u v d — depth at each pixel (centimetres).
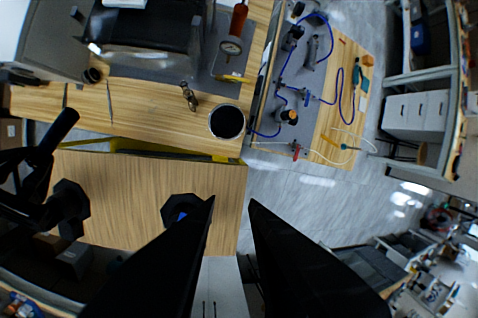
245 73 44.8
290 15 39.6
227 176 54.1
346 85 49.8
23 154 12.7
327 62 45.9
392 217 211.3
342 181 160.2
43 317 36.2
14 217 8.6
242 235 150.0
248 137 55.7
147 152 94.2
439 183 102.8
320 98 48.3
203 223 5.6
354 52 47.4
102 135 106.0
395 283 110.0
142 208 51.0
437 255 175.9
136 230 52.4
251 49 43.4
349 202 171.1
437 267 175.9
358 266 160.1
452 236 227.6
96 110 38.6
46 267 87.7
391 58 139.6
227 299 90.4
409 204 220.6
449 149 71.4
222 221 57.8
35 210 10.4
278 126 45.6
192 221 5.6
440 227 214.4
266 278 5.6
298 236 5.4
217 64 42.3
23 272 67.7
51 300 40.7
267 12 41.0
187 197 52.2
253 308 128.4
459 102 62.8
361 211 181.7
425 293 112.5
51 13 16.6
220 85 43.9
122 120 41.1
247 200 141.7
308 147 51.4
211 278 106.8
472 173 69.6
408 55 110.4
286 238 5.2
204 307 77.9
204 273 110.3
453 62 61.9
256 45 43.3
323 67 46.1
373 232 204.8
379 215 197.0
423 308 99.1
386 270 135.5
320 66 45.8
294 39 36.6
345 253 181.8
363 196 175.3
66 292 79.4
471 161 71.6
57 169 41.3
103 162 45.0
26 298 33.0
